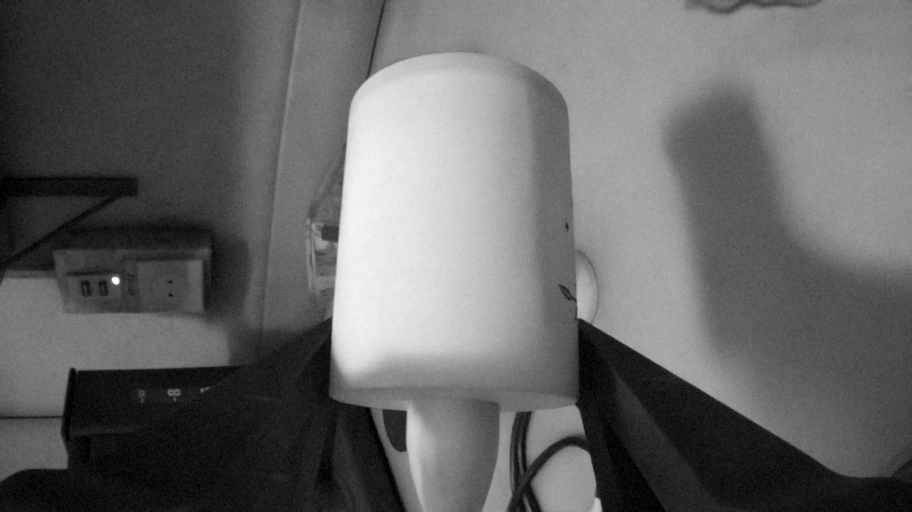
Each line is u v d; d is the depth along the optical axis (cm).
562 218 9.9
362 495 54.3
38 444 75.3
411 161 9.4
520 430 34.5
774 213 19.4
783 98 18.7
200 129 62.9
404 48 54.1
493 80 9.8
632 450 8.3
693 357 23.0
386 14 59.3
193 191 67.3
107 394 55.1
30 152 56.0
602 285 28.5
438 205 9.0
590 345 10.2
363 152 10.1
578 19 29.7
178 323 78.4
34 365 73.1
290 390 8.4
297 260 76.9
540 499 33.3
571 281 9.8
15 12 46.7
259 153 67.5
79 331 72.8
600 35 28.1
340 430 60.9
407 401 10.0
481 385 8.1
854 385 16.2
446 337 8.3
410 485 53.2
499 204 9.1
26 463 71.9
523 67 10.2
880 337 15.5
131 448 6.5
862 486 5.1
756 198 20.1
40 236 62.4
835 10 16.3
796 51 18.0
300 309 82.3
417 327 8.4
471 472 9.1
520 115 9.8
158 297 68.1
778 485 6.0
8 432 74.6
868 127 15.7
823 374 17.4
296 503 8.8
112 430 51.8
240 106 63.1
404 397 9.4
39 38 49.3
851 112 16.2
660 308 24.8
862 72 15.7
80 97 55.0
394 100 10.0
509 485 36.6
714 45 21.5
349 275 9.5
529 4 34.1
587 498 29.2
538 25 33.3
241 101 62.8
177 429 7.1
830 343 17.2
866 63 15.5
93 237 63.7
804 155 18.1
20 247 62.1
